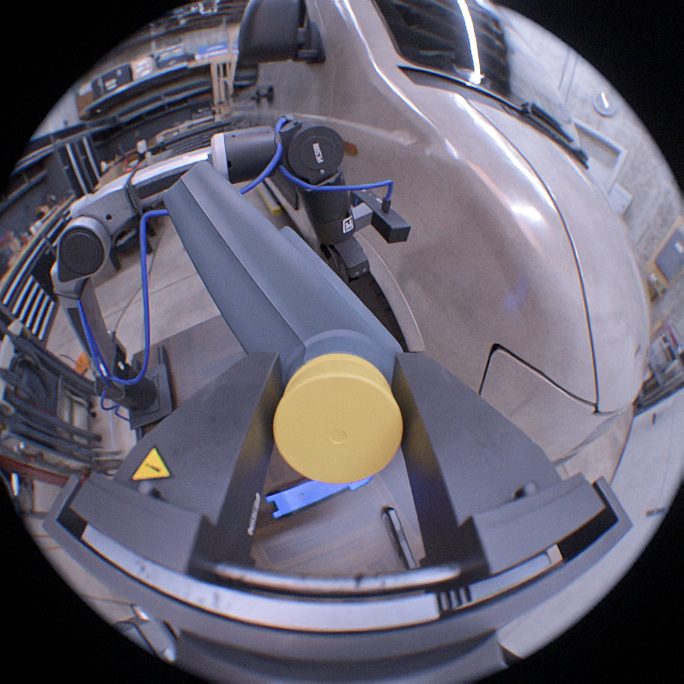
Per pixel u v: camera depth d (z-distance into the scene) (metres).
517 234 0.264
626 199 1.097
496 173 0.255
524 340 0.334
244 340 0.121
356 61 0.306
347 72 0.351
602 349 0.246
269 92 0.846
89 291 0.189
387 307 0.739
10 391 0.271
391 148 0.380
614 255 0.251
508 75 0.786
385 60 0.275
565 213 0.240
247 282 0.113
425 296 0.509
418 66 0.274
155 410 0.386
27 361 0.429
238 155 0.159
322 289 0.119
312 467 0.077
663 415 0.659
